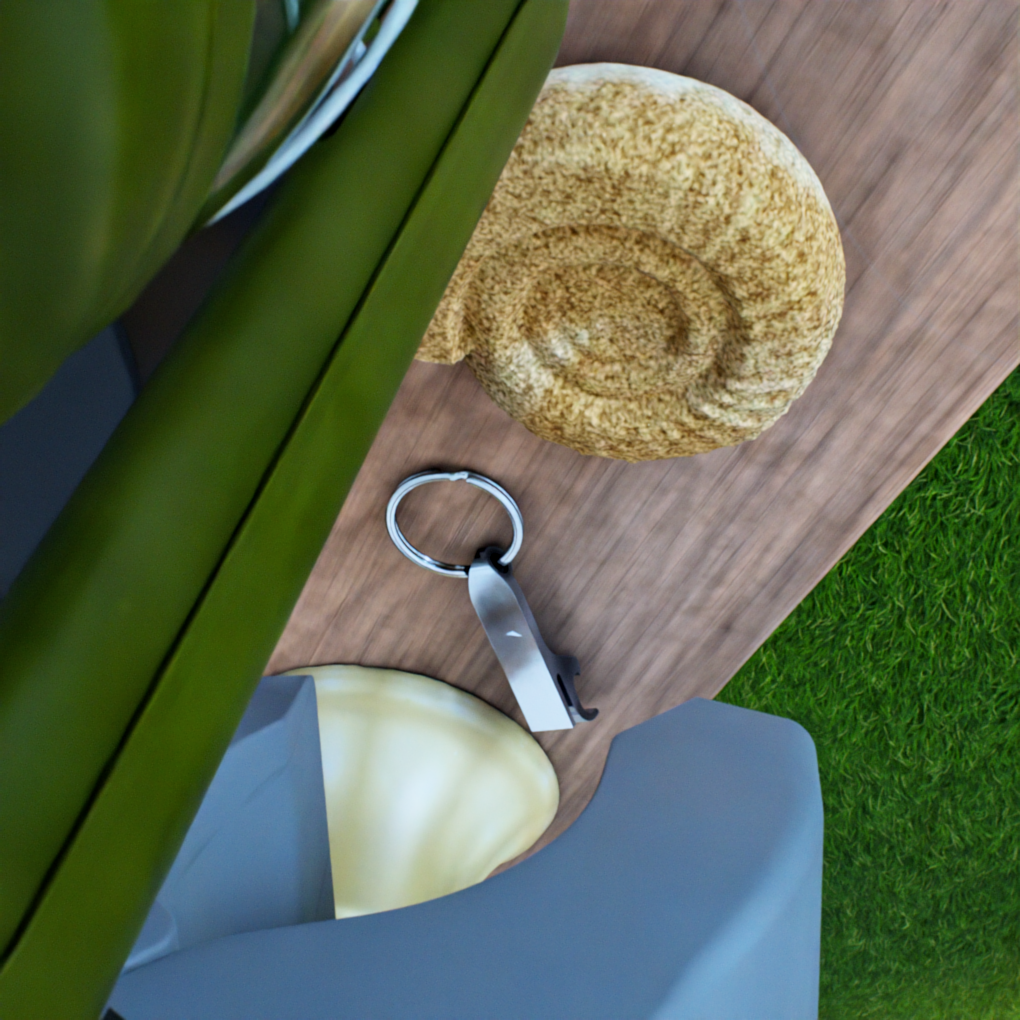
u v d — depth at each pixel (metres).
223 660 0.101
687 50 0.245
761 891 0.163
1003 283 0.266
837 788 1.968
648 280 0.254
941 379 0.283
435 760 0.373
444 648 0.366
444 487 0.327
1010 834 1.968
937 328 0.275
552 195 0.238
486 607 0.339
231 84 0.074
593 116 0.233
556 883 0.165
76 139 0.064
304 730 0.226
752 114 0.239
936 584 1.683
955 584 1.678
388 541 0.343
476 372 0.274
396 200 0.134
